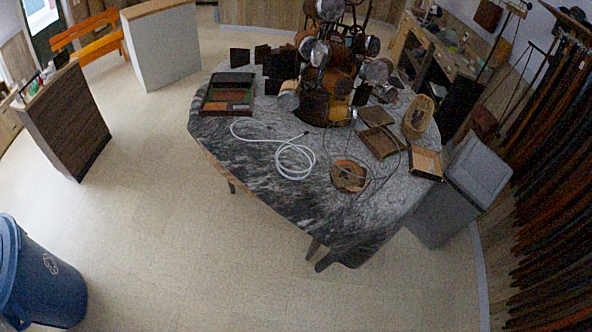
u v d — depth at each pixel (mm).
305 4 642
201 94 1034
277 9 3328
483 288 1261
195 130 894
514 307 813
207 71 2724
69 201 1388
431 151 913
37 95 918
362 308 1256
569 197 650
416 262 1475
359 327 1175
